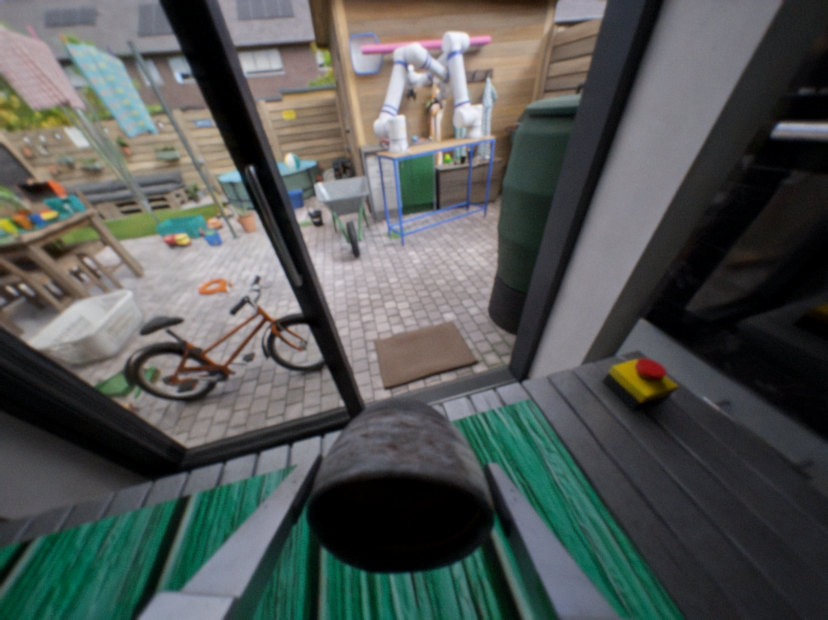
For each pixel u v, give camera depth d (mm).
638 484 380
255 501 406
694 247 549
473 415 483
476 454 430
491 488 126
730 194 480
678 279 589
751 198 456
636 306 826
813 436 463
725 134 519
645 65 583
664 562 317
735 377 530
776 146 418
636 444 421
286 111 5258
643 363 451
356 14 2629
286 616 310
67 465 844
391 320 1908
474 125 2704
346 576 332
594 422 455
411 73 2821
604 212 753
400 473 99
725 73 471
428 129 3397
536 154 1084
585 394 497
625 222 702
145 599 332
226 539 372
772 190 432
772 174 428
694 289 565
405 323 1868
